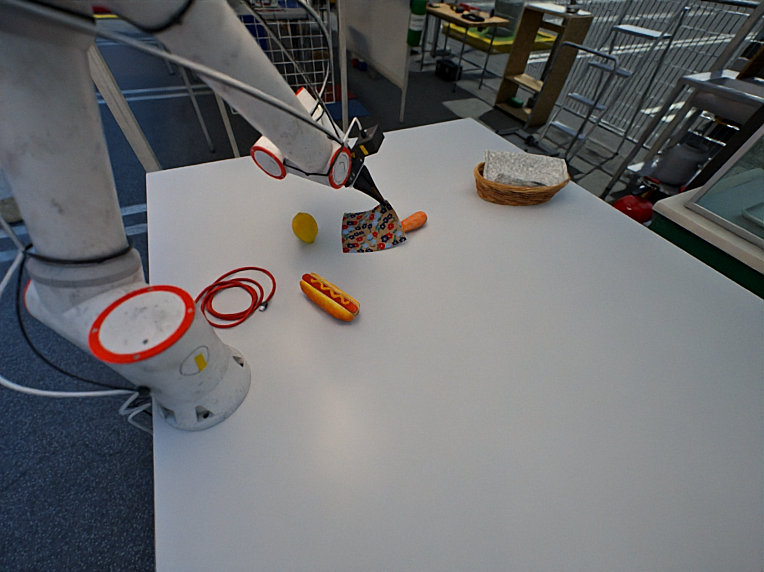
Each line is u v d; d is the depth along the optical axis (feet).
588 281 2.491
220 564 1.313
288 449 1.604
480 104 12.783
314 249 2.591
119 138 9.499
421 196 3.177
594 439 1.706
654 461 1.649
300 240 2.656
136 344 1.201
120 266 1.391
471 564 1.348
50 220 1.178
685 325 2.247
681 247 3.175
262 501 1.458
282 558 1.333
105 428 4.222
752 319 2.312
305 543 1.368
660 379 1.960
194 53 1.010
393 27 10.257
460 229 2.853
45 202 1.144
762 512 1.527
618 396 1.874
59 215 1.178
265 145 1.923
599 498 1.529
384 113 11.733
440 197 3.181
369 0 11.111
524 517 1.464
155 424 1.655
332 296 2.077
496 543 1.398
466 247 2.694
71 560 3.371
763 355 2.112
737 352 2.118
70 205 1.180
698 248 3.055
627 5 8.076
